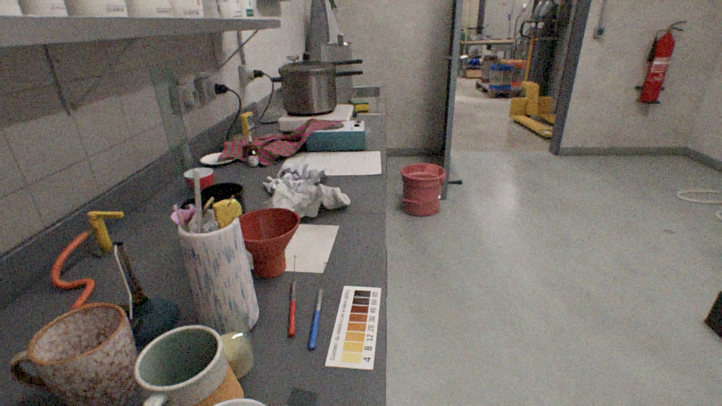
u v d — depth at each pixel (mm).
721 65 3341
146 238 779
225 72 1465
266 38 1966
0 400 443
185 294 611
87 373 380
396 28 3470
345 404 427
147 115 986
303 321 548
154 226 825
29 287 640
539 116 5160
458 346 1654
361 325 536
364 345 503
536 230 2531
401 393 1454
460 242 2423
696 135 3611
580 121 3709
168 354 402
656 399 1396
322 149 1257
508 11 11180
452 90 2621
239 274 484
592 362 1556
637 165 3557
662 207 2775
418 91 3701
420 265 2210
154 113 1016
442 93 3692
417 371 1543
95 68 807
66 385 378
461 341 1680
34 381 411
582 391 1437
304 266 672
